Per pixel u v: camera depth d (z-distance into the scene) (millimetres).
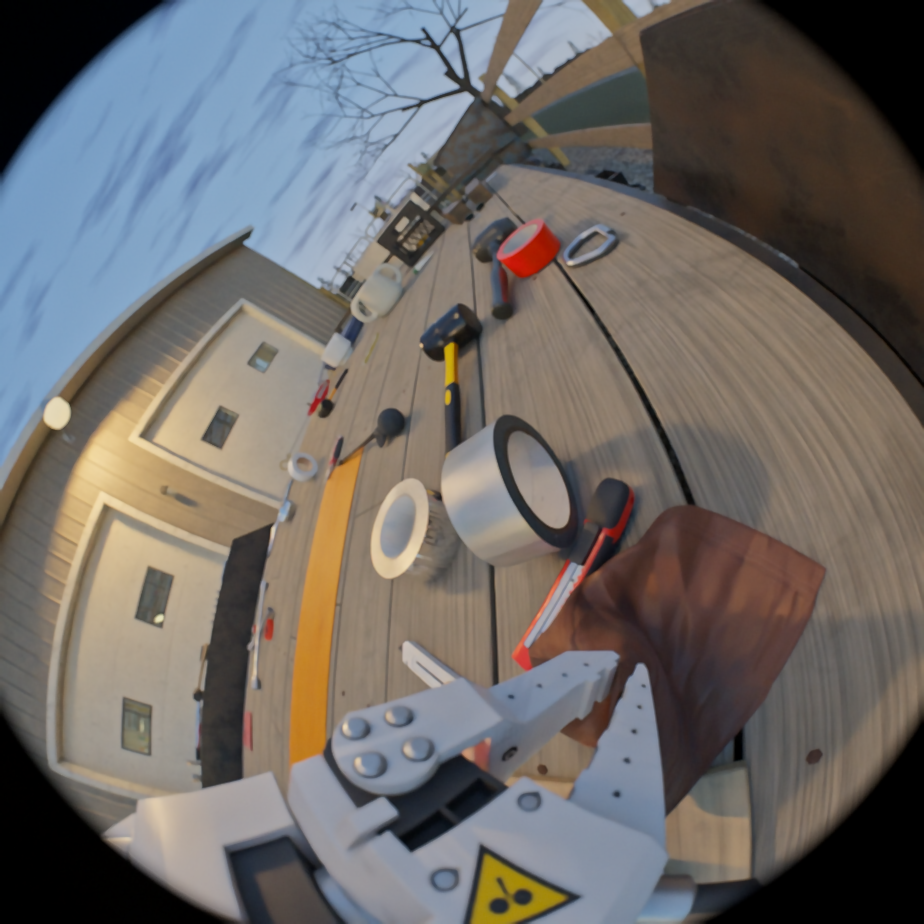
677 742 72
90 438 1688
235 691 912
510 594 240
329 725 338
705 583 131
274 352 6740
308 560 721
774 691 69
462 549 309
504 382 381
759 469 131
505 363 398
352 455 714
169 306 2906
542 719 55
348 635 409
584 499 229
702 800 52
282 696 533
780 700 63
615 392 246
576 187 487
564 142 1524
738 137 99
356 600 435
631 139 812
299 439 4142
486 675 214
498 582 255
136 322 2390
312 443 1428
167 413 2694
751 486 133
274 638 748
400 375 730
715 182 180
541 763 137
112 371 2061
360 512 561
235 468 3223
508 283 470
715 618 117
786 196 101
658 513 177
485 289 572
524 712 55
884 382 64
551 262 423
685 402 190
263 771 463
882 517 55
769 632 88
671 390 203
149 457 2268
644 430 211
